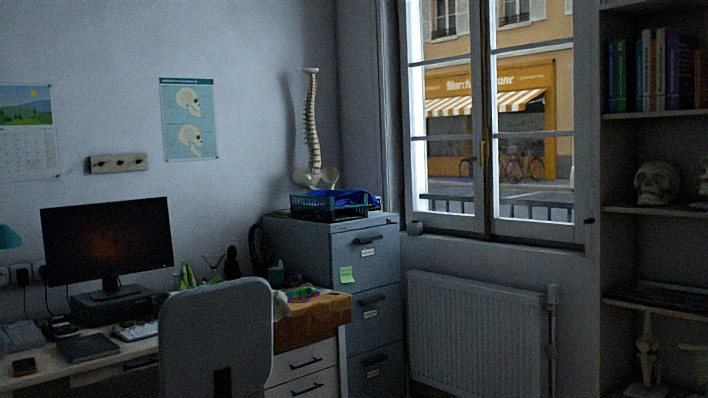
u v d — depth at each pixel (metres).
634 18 2.282
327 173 3.584
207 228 3.204
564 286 2.689
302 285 2.900
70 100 2.724
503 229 3.008
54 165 2.691
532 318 2.698
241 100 3.297
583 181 2.659
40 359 2.131
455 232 3.307
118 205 2.639
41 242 2.675
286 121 3.496
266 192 3.432
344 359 2.884
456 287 3.018
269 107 3.416
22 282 2.575
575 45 2.623
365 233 3.087
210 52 3.162
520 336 2.757
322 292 2.912
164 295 2.626
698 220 2.203
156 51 2.973
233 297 2.050
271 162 3.444
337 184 3.767
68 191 2.739
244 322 2.096
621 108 2.112
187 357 1.966
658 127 2.279
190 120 3.108
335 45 3.701
